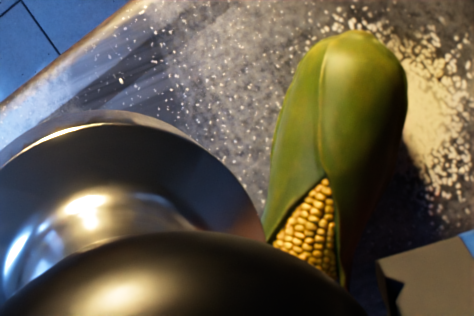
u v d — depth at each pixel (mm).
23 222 130
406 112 352
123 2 1347
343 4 399
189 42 423
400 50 390
